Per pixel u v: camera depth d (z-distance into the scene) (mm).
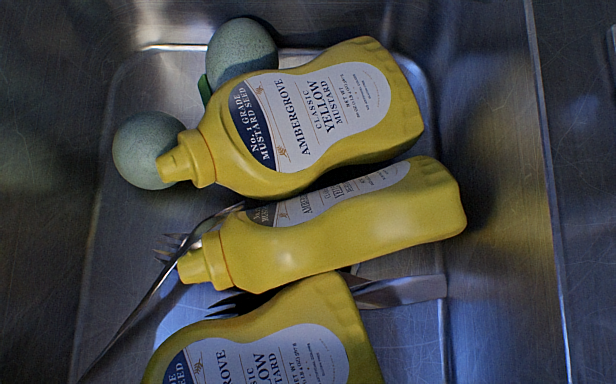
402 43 485
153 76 490
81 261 435
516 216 315
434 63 471
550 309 273
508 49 334
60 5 399
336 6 449
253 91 399
